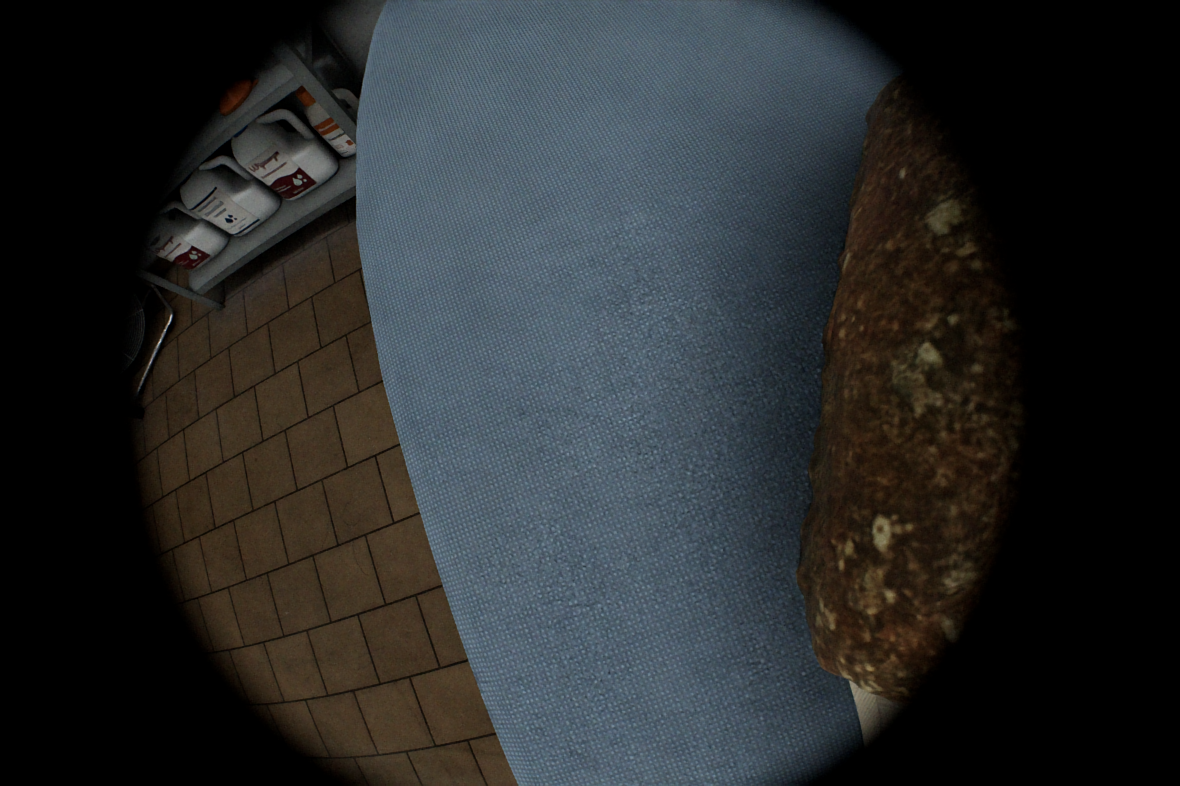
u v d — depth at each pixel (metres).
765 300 0.119
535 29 0.157
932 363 0.055
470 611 0.116
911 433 0.059
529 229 0.137
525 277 0.134
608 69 0.146
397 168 0.153
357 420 1.171
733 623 0.103
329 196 1.187
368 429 1.158
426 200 0.147
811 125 0.127
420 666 1.002
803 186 0.123
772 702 0.097
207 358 1.339
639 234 0.130
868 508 0.064
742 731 0.097
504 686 0.110
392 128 0.159
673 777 0.097
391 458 1.128
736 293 0.120
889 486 0.061
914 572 0.055
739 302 0.120
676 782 0.097
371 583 1.068
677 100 0.138
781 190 0.124
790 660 0.099
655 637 0.106
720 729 0.098
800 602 0.101
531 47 0.155
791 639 0.100
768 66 0.134
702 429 0.115
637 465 0.116
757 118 0.131
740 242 0.123
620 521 0.114
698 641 0.104
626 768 0.100
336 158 1.193
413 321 0.138
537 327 0.129
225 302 1.374
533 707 0.108
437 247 0.142
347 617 1.061
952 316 0.053
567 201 0.137
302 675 1.050
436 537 0.124
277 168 1.074
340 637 1.053
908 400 0.059
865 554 0.064
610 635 0.108
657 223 0.129
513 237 0.137
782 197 0.124
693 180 0.130
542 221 0.137
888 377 0.063
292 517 1.150
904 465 0.059
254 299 1.344
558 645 0.110
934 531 0.054
